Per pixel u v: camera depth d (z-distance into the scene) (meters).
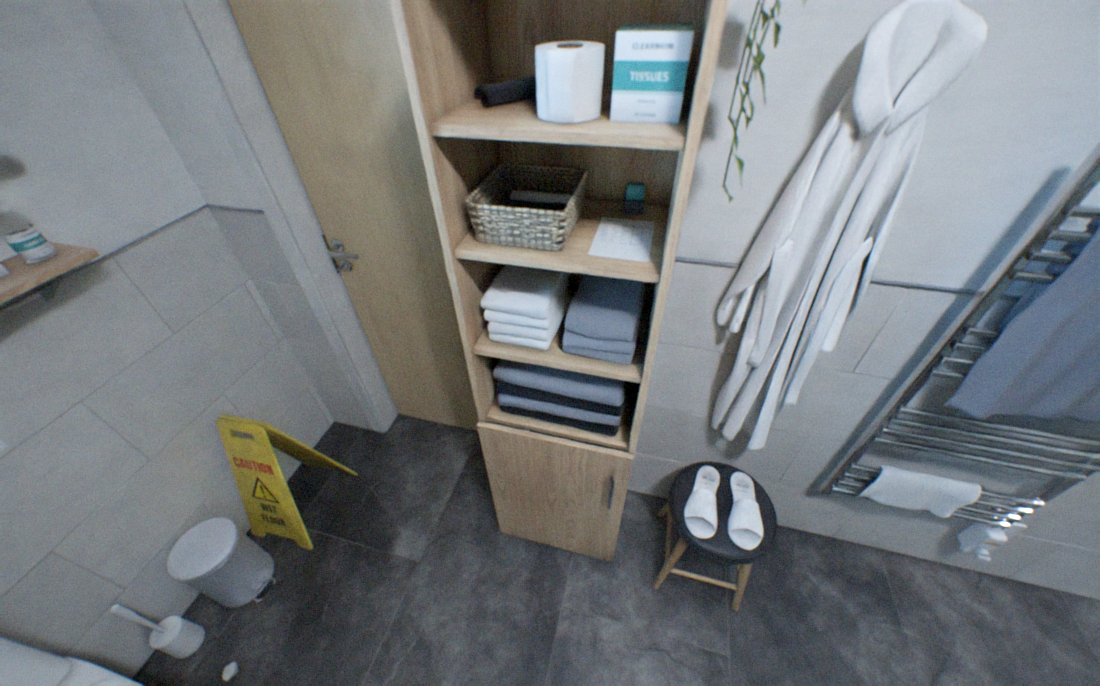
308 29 1.101
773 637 1.492
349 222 1.491
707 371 1.335
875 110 0.727
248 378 1.709
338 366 1.890
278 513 1.694
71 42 1.072
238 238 1.512
